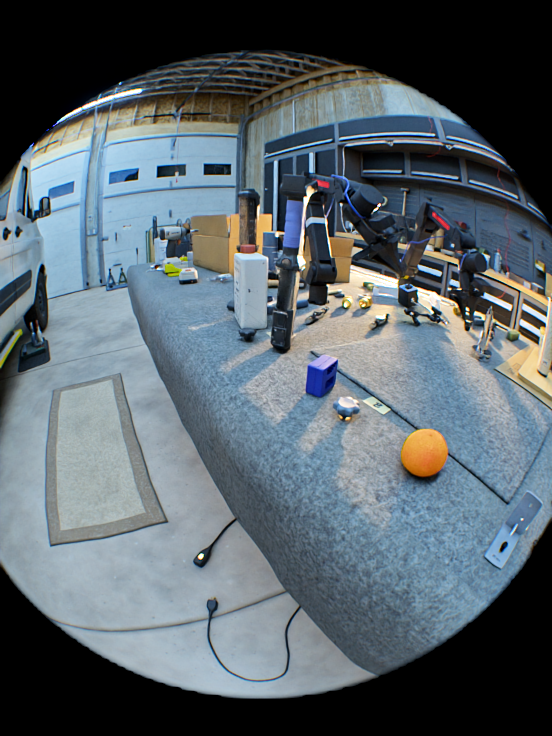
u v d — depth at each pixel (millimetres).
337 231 2933
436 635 144
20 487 1133
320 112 3085
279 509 374
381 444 396
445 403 470
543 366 531
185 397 692
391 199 2704
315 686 450
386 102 2055
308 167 2972
